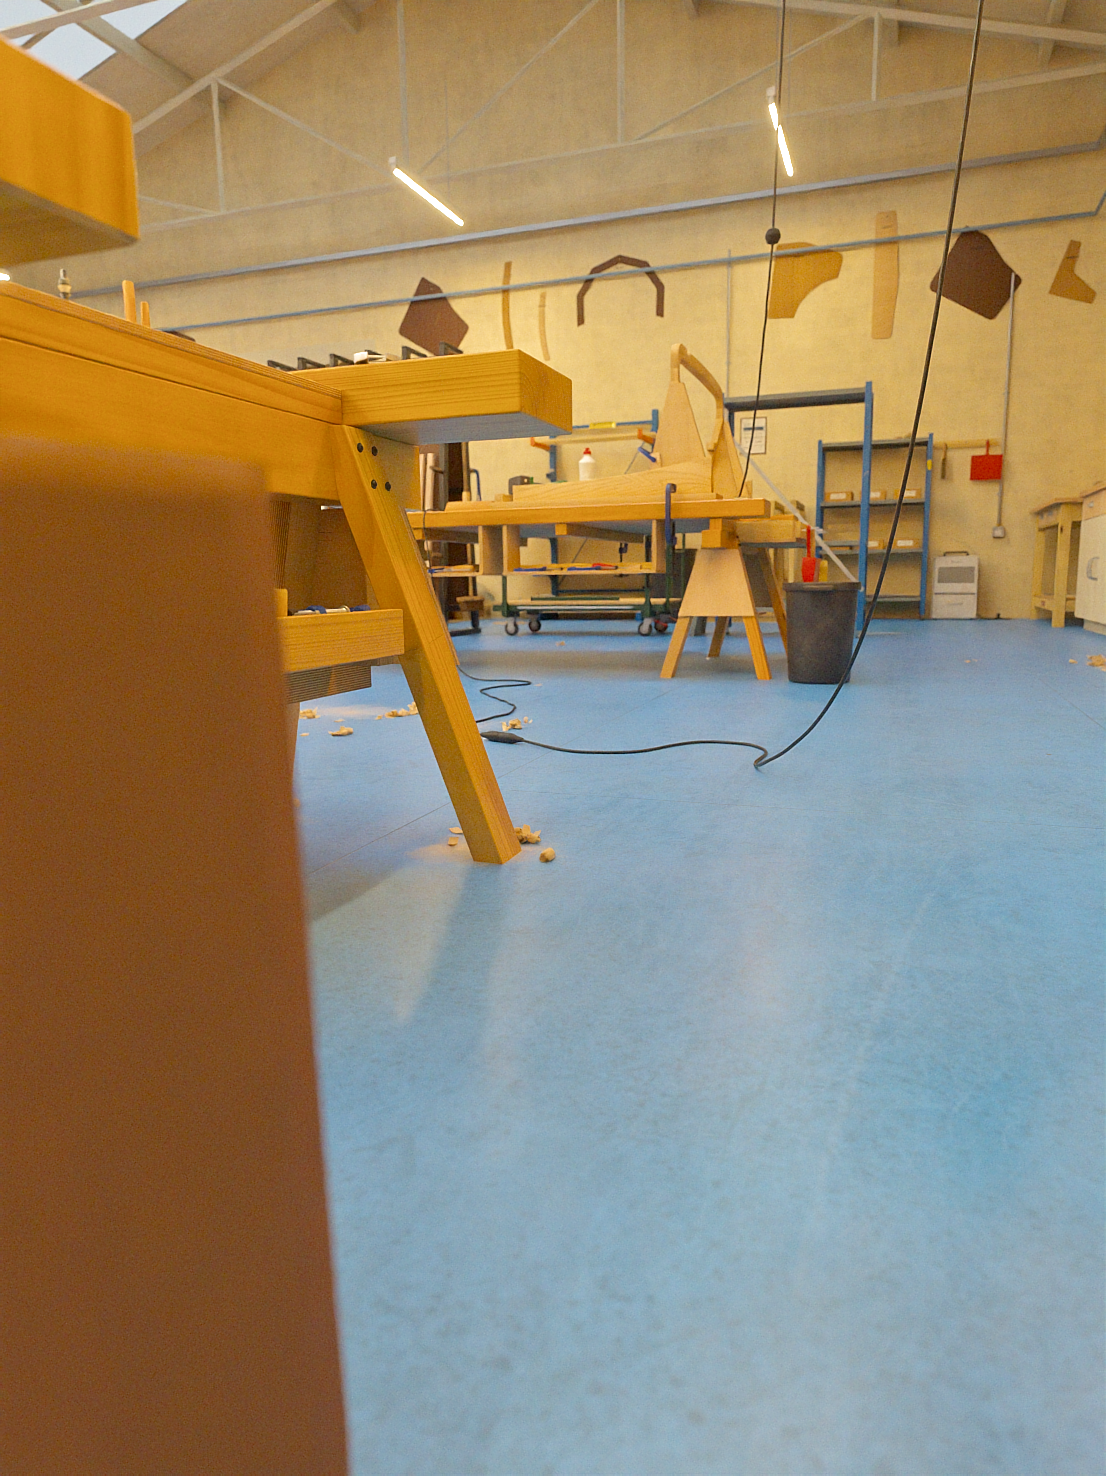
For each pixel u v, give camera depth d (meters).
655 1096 0.724
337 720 2.713
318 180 9.597
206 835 0.260
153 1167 0.253
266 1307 0.286
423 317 9.444
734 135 8.242
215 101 9.111
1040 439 7.832
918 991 0.899
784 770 1.926
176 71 9.153
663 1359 0.481
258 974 0.277
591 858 1.341
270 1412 0.290
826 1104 0.710
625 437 8.526
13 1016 0.215
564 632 6.966
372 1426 0.445
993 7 7.123
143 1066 0.248
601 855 1.355
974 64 1.340
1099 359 7.606
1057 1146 0.654
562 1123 0.690
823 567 3.922
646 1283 0.533
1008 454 7.927
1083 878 1.222
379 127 9.296
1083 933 1.037
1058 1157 0.641
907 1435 0.436
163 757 0.248
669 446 3.618
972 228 7.691
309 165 9.604
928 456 7.750
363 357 1.212
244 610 0.268
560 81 8.657
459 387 1.180
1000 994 0.890
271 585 0.276
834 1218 0.584
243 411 1.053
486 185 9.034
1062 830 1.450
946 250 1.408
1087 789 1.719
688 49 8.256
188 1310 0.264
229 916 0.268
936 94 7.114
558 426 1.287
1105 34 6.701
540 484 3.790
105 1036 0.239
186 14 8.569
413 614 1.253
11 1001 0.215
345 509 1.237
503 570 4.043
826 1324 0.502
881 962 0.968
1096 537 5.864
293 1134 0.291
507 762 2.053
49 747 0.223
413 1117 0.701
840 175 8.017
